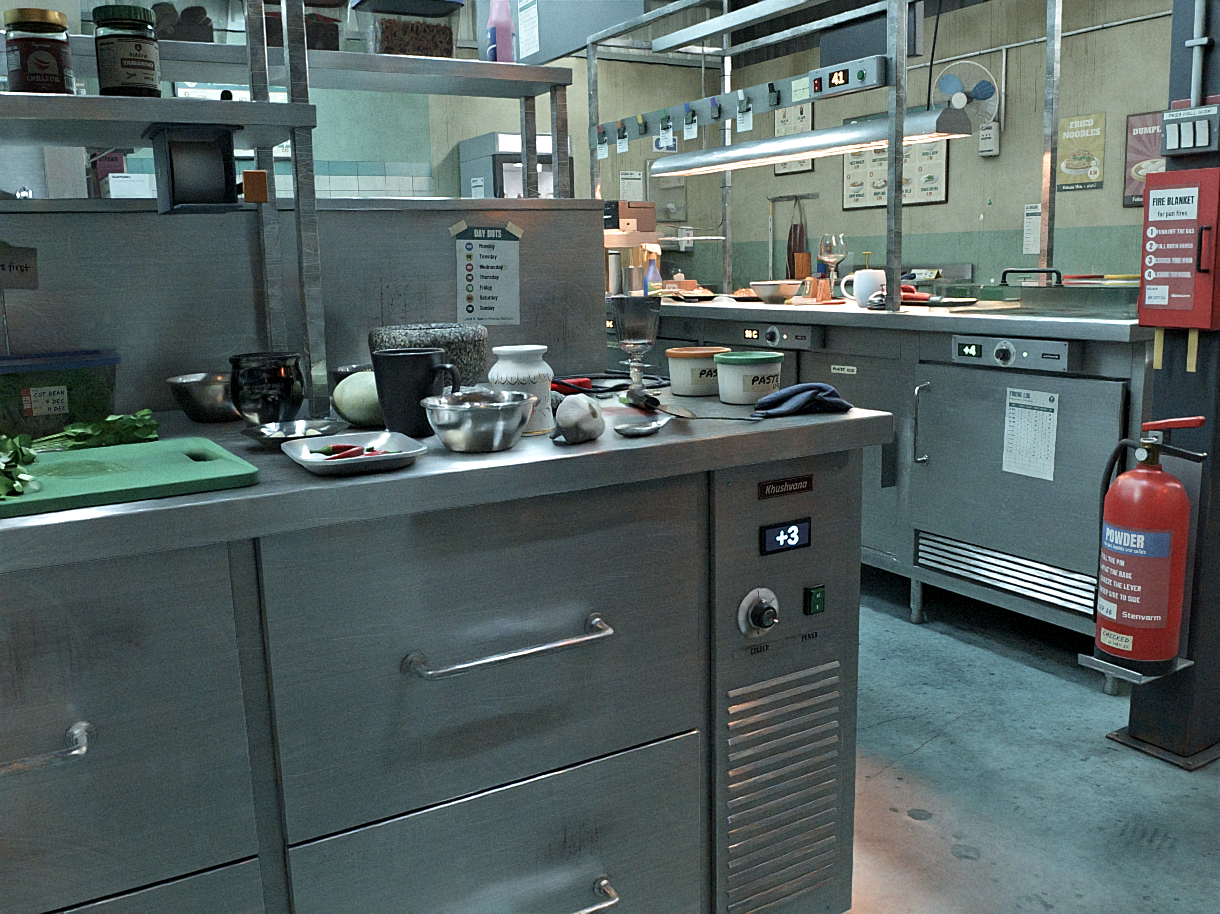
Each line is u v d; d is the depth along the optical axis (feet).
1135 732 7.333
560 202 6.172
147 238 5.083
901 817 6.482
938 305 10.122
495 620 3.744
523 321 6.174
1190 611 6.883
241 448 4.027
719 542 4.250
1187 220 6.435
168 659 3.187
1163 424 6.522
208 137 4.518
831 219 25.496
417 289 5.819
